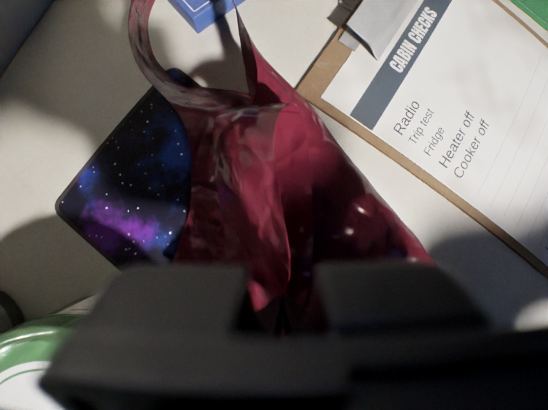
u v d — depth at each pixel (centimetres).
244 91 21.4
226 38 21.5
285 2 21.9
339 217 16.9
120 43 20.9
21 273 19.7
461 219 22.0
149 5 17.8
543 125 22.4
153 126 20.8
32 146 20.2
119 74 20.8
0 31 18.2
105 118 20.6
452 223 22.0
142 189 20.5
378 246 17.2
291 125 15.7
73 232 20.1
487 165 21.9
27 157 20.1
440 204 22.0
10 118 20.1
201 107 17.4
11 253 19.7
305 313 8.9
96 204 20.2
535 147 22.3
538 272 22.3
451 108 21.9
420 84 21.8
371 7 20.2
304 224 16.1
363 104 21.4
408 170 21.6
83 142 20.4
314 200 16.9
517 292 22.1
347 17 21.8
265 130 11.6
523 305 22.1
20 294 19.6
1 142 20.0
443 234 21.9
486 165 21.8
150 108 20.8
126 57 20.9
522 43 22.7
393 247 17.4
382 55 21.7
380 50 21.3
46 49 20.5
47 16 20.6
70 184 20.2
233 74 21.4
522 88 22.4
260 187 12.2
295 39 21.8
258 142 11.8
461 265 21.9
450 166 21.6
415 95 21.7
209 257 20.4
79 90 20.6
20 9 18.7
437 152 21.6
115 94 20.7
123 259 20.2
